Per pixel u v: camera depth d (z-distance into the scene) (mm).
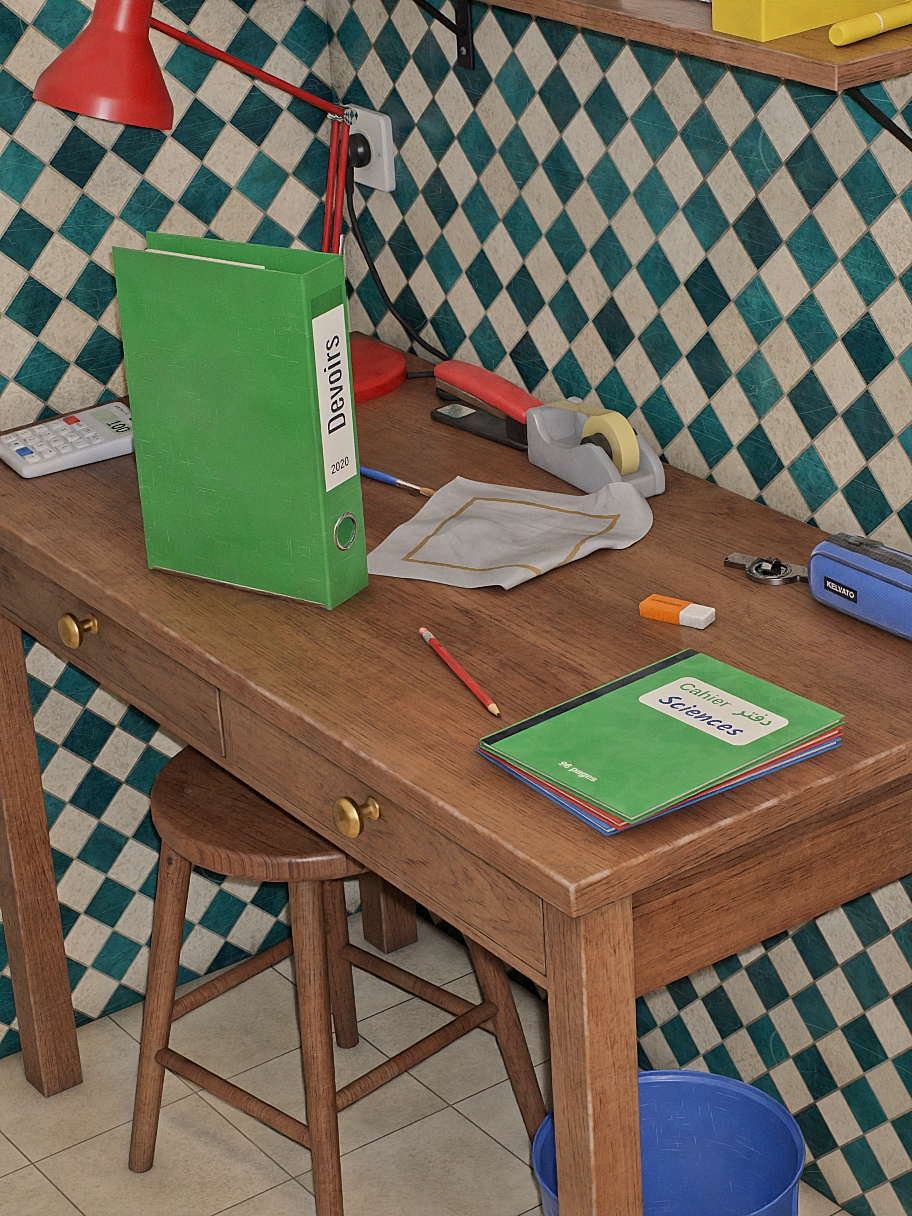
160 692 2511
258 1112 2742
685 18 2135
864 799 2158
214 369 2351
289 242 2999
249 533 2403
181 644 2355
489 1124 2952
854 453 2432
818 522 2501
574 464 2590
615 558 2450
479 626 2339
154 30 2822
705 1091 2548
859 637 2277
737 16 2068
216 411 2369
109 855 3119
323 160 2991
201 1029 3150
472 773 2104
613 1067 2067
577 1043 2053
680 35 2113
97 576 2481
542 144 2681
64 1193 2886
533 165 2704
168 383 2387
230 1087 2776
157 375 2390
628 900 2020
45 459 2712
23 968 2980
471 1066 3052
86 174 2829
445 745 2148
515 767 2090
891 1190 2709
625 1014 2056
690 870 2069
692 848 2003
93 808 3085
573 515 2539
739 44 2060
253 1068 3073
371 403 2837
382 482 2642
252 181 2947
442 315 2918
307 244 3013
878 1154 2710
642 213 2583
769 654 2259
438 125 2820
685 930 2086
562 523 2524
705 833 2007
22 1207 2869
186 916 3211
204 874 3206
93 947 3147
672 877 2060
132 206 2872
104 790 3086
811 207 2384
